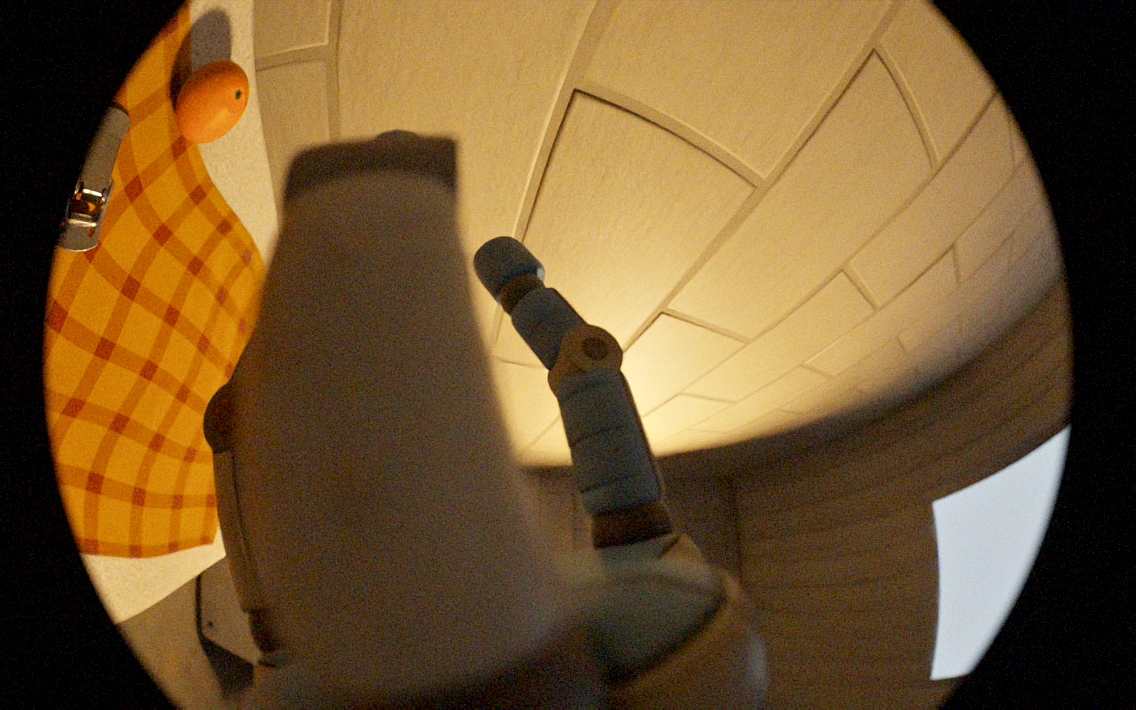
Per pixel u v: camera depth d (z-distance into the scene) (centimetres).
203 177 7.1
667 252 31.9
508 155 22.7
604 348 9.0
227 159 8.5
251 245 14.5
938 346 41.0
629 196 26.1
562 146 21.9
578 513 160.5
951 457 51.7
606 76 16.2
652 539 5.7
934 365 51.0
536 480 163.4
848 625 69.0
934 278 23.9
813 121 15.0
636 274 35.2
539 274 11.1
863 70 7.9
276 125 14.5
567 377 8.6
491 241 10.8
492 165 23.5
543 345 9.3
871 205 19.7
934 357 46.5
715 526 182.6
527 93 17.7
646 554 5.1
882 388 66.1
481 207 27.6
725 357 51.4
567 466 140.4
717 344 47.8
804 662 78.9
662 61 14.4
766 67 12.4
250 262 14.8
